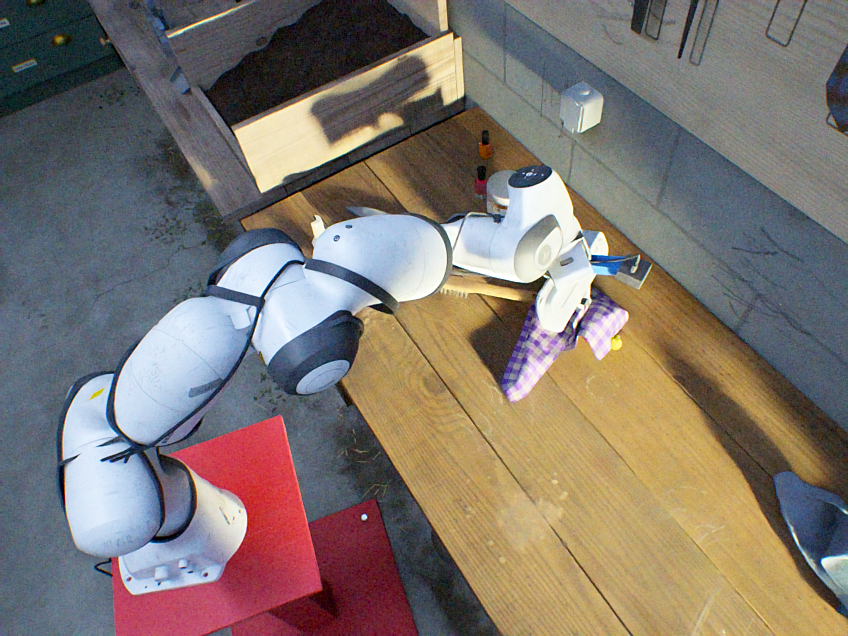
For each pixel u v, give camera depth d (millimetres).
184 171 2907
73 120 3202
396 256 729
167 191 2843
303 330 693
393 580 1817
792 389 1115
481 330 1241
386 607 1779
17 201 2895
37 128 3191
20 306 2540
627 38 1028
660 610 939
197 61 1695
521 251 926
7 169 3030
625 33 1026
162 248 2649
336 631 1756
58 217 2811
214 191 1561
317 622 1710
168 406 703
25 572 1938
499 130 1564
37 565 1947
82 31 3162
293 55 1704
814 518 966
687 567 968
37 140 3136
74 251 2685
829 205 857
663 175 1152
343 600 1799
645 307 1237
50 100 3317
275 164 1488
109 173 2948
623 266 998
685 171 1098
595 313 1159
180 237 2676
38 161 3043
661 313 1227
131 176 2922
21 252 2710
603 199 1357
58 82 3301
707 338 1187
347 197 1480
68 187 2918
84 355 2376
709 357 1164
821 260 943
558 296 1063
